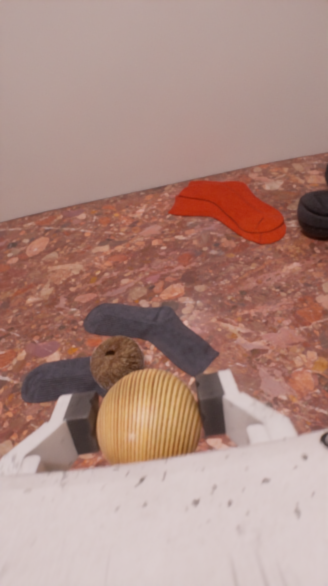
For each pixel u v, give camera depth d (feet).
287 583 0.168
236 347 1.601
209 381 0.395
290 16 2.017
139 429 0.336
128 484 0.239
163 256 2.192
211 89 2.314
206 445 1.315
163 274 2.068
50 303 2.081
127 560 0.186
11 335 1.951
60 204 2.904
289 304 1.719
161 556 0.185
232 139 2.608
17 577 0.191
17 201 2.841
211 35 2.046
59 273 2.278
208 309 1.799
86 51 2.054
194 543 0.190
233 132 2.567
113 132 2.489
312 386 1.397
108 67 2.144
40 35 1.970
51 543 0.201
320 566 0.173
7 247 2.648
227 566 0.176
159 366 1.609
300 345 1.543
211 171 2.798
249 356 1.554
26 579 0.189
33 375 1.709
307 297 1.729
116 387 0.382
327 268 1.841
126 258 2.253
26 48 2.010
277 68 2.223
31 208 2.906
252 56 2.157
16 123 2.352
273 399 1.392
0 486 0.249
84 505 0.225
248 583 0.169
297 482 0.218
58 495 0.235
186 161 2.713
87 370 1.664
